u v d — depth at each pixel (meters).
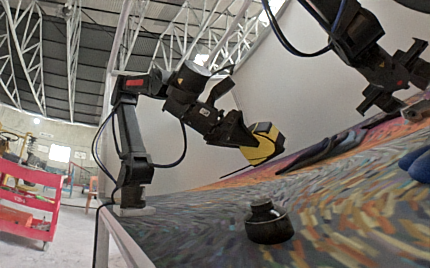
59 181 0.969
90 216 1.355
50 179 0.964
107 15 6.872
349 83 0.239
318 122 0.305
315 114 0.336
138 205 0.205
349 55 0.101
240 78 0.946
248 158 0.168
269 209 0.053
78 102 9.034
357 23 0.090
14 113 9.030
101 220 0.300
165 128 0.741
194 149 0.633
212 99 0.279
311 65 0.450
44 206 0.716
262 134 0.165
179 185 0.468
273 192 0.113
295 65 0.548
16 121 8.614
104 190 0.428
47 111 9.371
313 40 0.473
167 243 0.070
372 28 0.071
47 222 0.687
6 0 4.086
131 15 6.682
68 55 5.125
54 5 6.695
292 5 0.645
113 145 0.639
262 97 0.703
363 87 0.184
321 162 0.114
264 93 0.699
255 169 0.412
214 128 0.233
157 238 0.084
